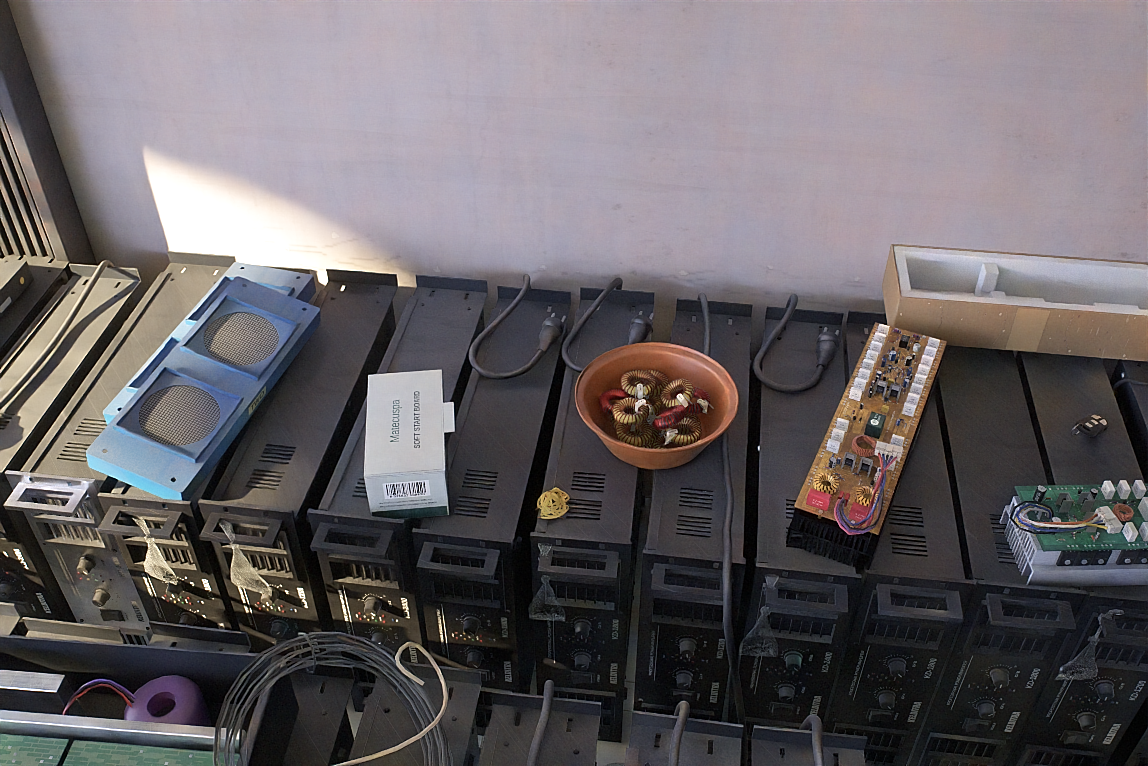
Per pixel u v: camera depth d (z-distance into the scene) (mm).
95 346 1891
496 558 1517
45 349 1853
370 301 1973
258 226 2069
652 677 1686
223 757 1198
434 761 1251
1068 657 1527
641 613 1587
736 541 1547
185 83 1890
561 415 1740
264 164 1977
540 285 2069
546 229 1985
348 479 1641
